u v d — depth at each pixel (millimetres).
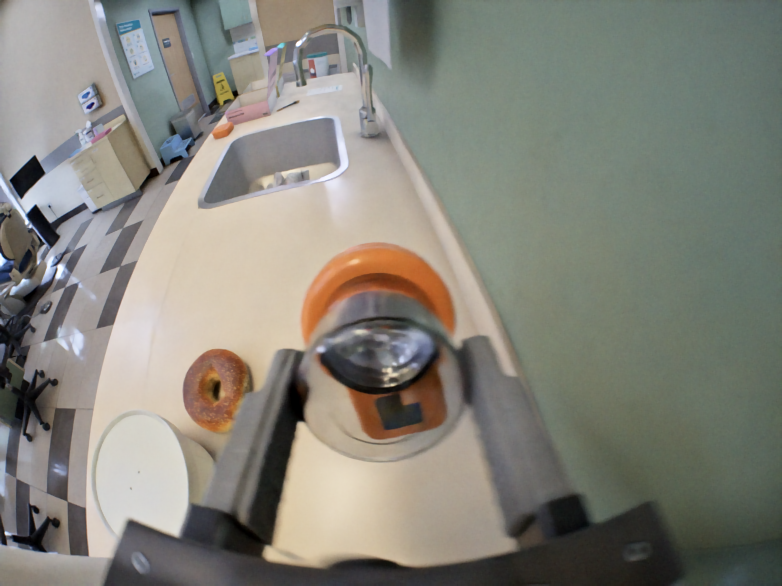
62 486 789
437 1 242
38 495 683
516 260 257
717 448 66
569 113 141
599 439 161
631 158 107
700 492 69
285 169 937
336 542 227
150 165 2647
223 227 522
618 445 140
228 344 368
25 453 823
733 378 64
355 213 515
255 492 60
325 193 559
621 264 133
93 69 1485
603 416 158
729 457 57
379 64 654
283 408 90
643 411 121
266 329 381
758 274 51
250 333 378
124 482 184
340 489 261
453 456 277
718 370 72
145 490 184
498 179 256
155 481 191
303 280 428
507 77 188
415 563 211
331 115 834
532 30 137
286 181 885
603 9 78
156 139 2707
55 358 1313
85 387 1202
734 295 64
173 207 595
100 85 1665
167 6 2232
